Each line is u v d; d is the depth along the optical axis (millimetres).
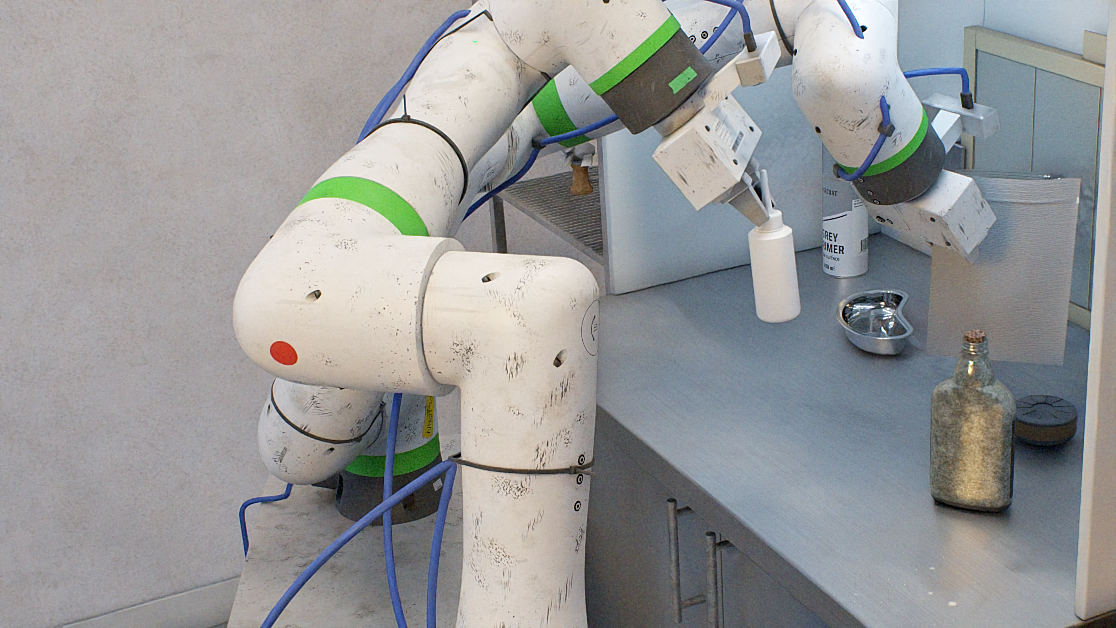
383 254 1323
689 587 2160
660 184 2422
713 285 2463
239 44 3053
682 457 1982
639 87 1611
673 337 2302
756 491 1897
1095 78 2072
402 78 1645
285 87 3114
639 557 2288
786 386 2139
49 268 3038
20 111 2930
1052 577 1696
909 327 2201
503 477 1294
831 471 1928
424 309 1302
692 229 2469
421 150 1487
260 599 2085
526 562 1301
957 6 2324
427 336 1302
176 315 3166
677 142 1603
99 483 3209
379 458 2209
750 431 2032
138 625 3328
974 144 2321
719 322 2338
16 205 2979
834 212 2420
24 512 3165
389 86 3197
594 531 2416
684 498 1958
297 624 2028
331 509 2282
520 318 1278
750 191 1652
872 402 2081
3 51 2887
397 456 2211
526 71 1655
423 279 1302
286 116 3132
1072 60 2102
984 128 1809
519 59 1644
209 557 3355
